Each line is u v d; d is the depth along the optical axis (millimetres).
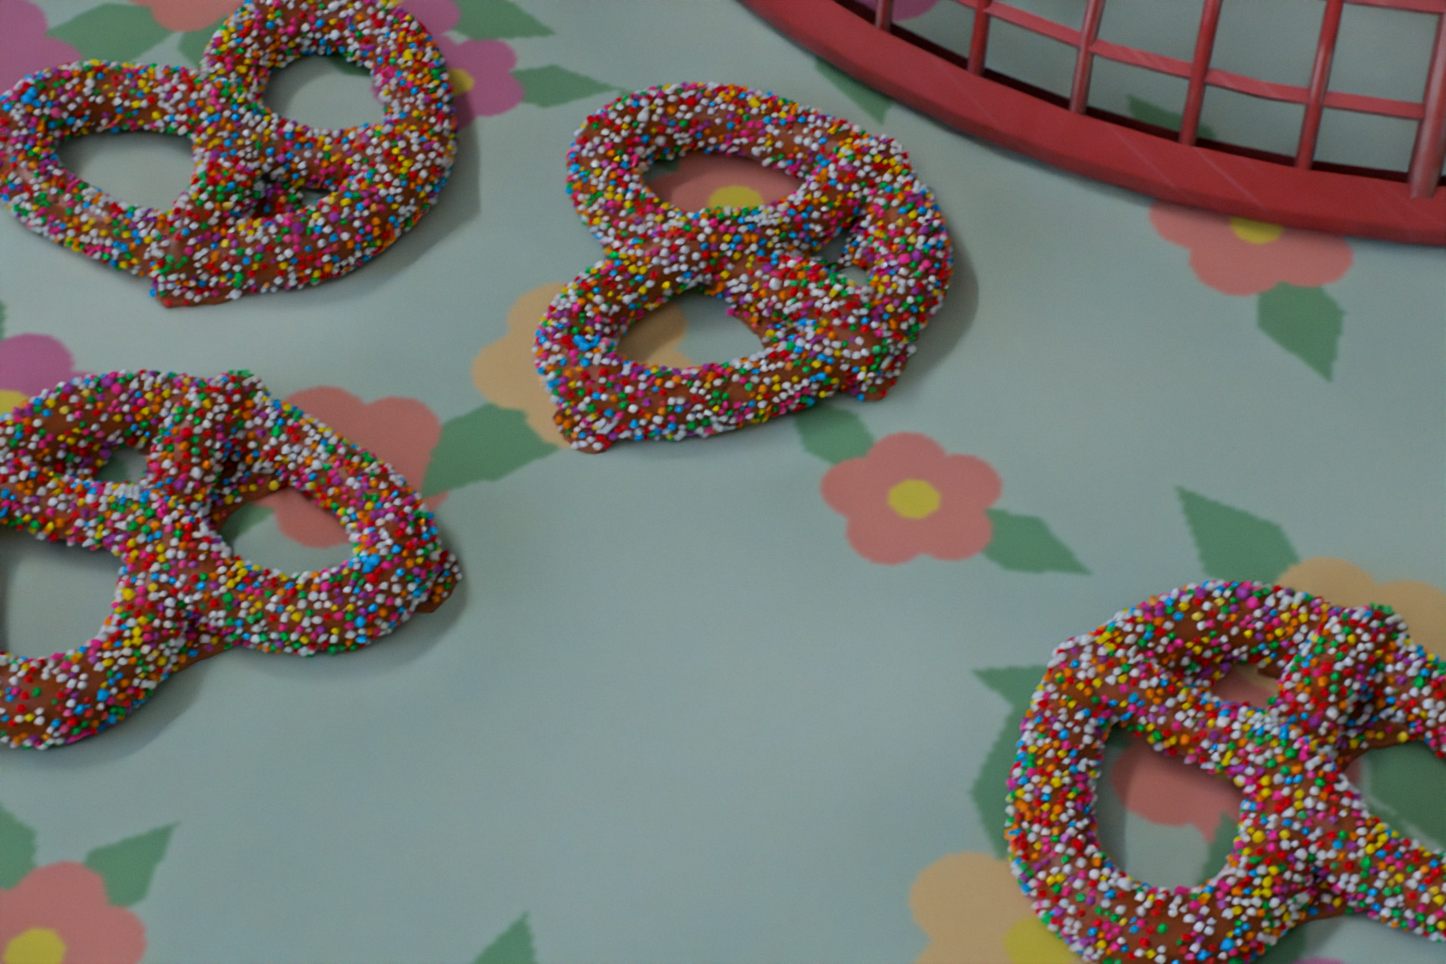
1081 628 524
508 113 607
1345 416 555
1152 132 589
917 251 564
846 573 531
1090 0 572
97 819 499
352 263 573
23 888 490
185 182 594
